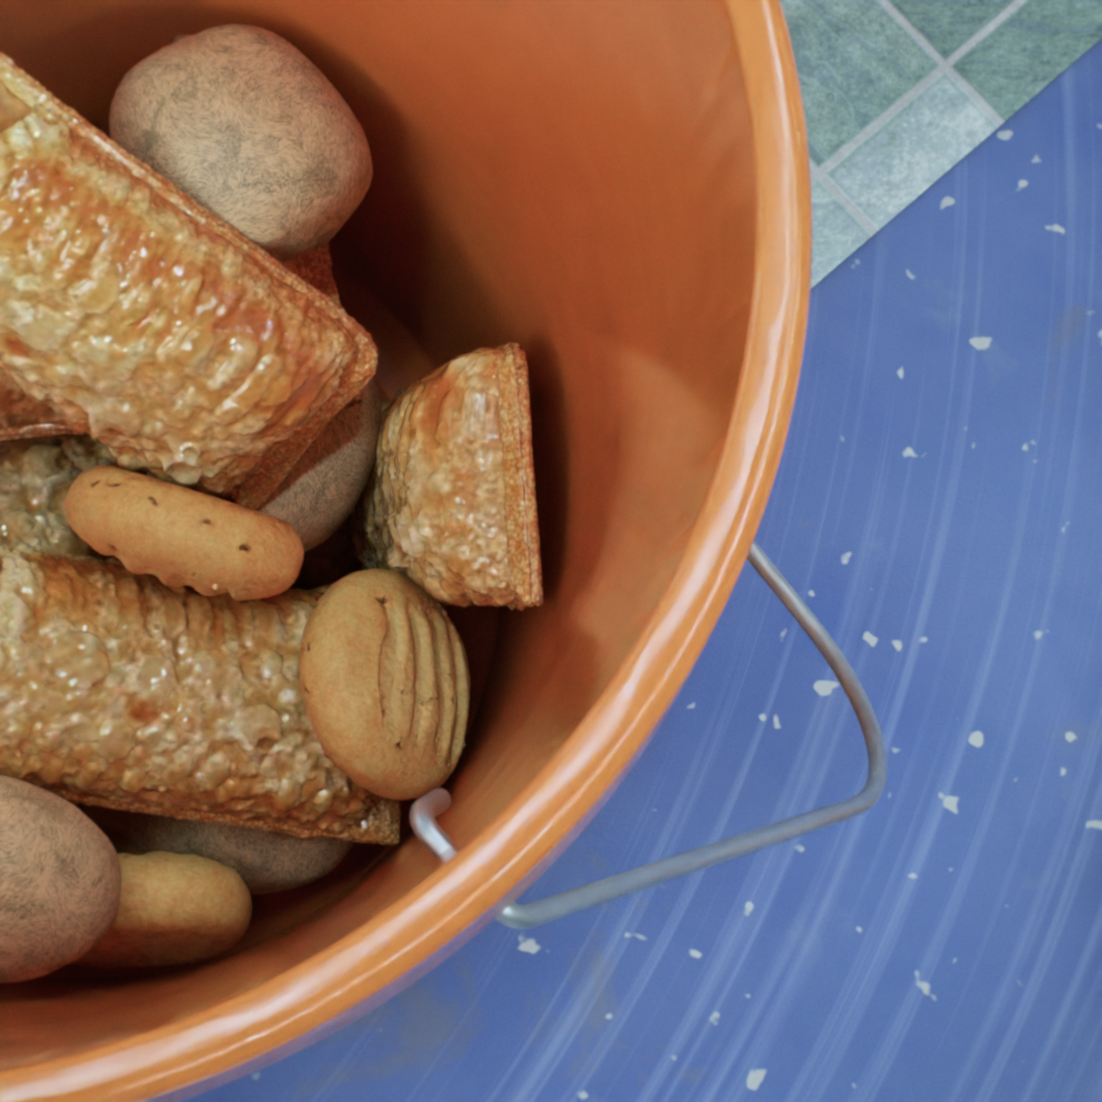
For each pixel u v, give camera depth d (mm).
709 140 438
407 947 387
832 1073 660
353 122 575
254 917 659
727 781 673
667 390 472
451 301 642
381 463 616
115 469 570
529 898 666
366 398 610
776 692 678
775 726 676
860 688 584
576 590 535
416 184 612
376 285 678
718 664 679
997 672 681
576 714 415
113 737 573
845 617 682
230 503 566
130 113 564
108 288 543
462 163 582
